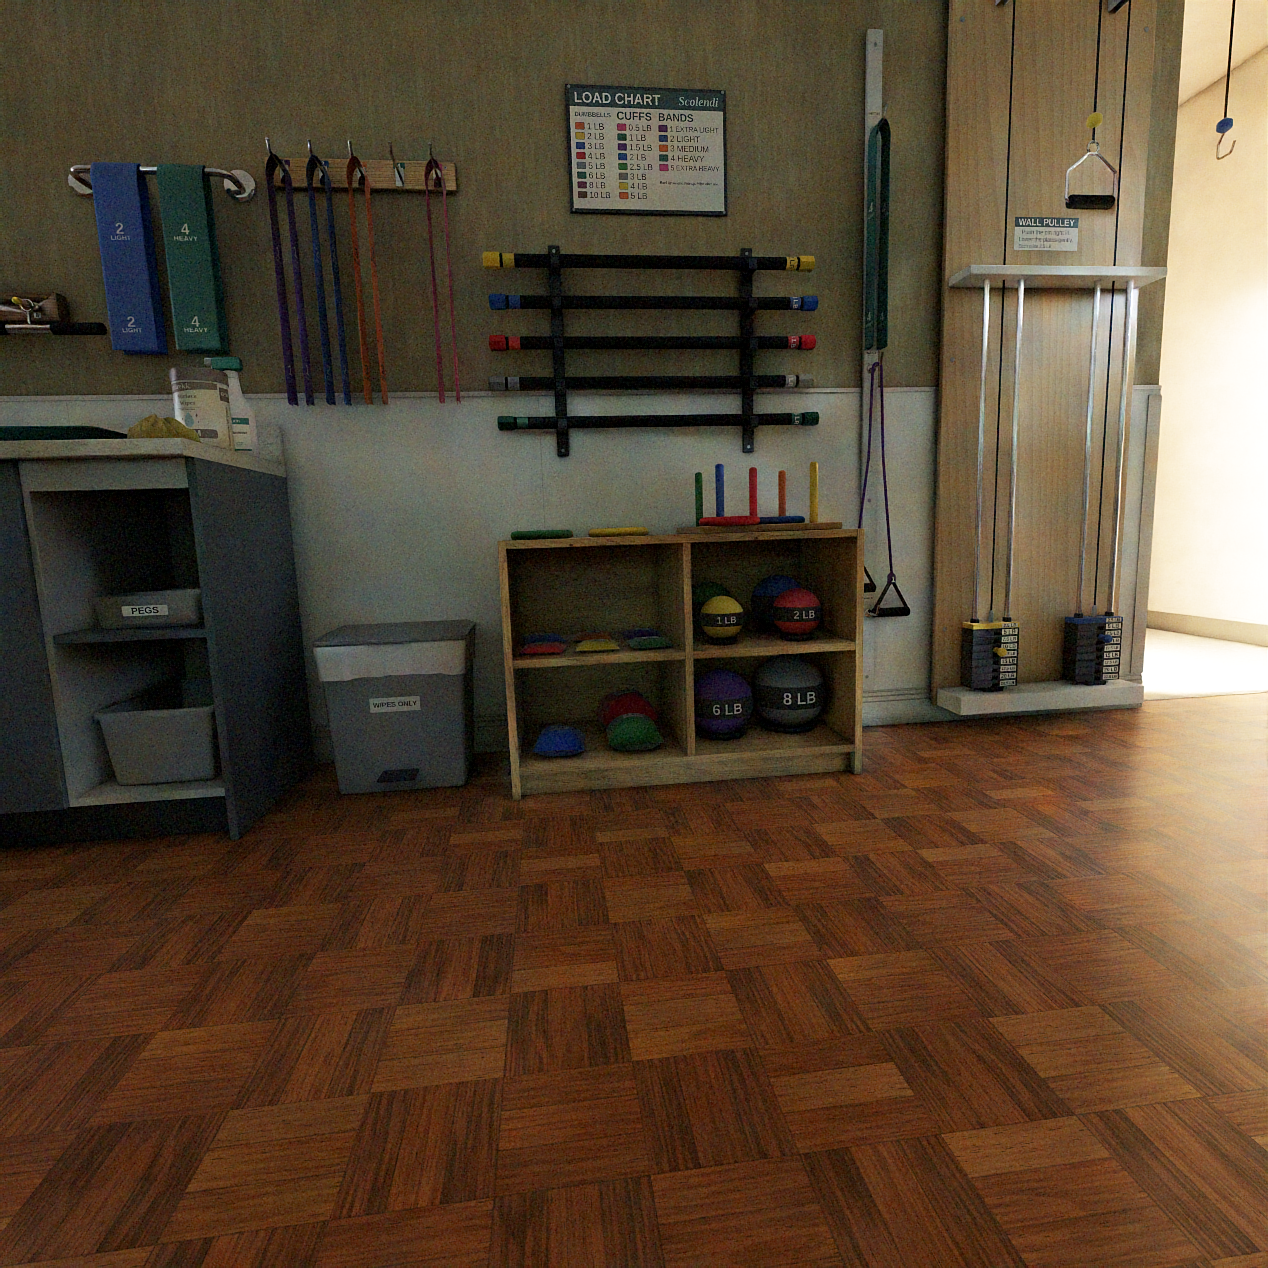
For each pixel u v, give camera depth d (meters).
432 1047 0.877
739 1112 0.764
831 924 1.119
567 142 1.891
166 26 1.750
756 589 1.973
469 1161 0.715
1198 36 3.077
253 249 1.840
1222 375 3.441
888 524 2.094
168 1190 0.694
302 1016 0.943
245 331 1.864
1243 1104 0.753
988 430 2.102
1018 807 1.548
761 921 1.134
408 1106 0.787
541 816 1.587
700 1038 0.878
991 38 1.951
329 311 1.882
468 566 2.008
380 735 1.744
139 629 1.479
